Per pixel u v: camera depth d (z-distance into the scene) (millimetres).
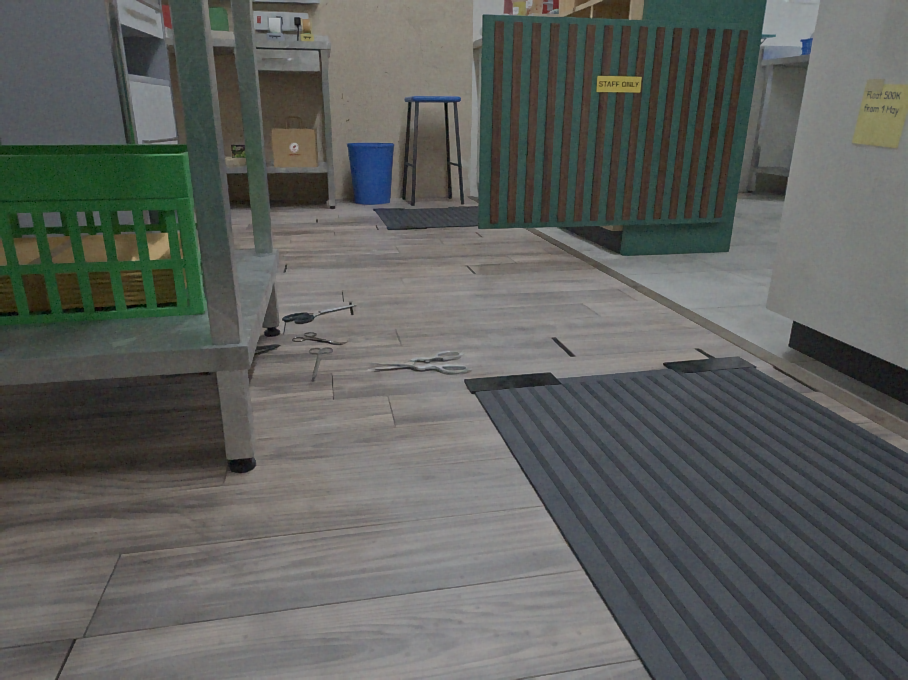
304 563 736
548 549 762
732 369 1297
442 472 925
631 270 2152
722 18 2160
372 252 2411
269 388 1205
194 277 960
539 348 1423
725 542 767
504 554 753
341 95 3768
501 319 1625
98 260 992
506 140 2127
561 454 964
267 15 3530
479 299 1802
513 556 750
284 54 3203
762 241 2674
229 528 797
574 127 2158
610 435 1024
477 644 624
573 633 638
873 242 1119
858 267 1154
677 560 735
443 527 802
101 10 1736
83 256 921
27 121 1802
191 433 1033
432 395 1179
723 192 2337
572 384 1219
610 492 869
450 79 3857
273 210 3460
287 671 593
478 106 3924
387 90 3809
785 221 1330
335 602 677
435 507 842
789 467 934
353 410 1118
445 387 1216
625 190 2260
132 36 2114
